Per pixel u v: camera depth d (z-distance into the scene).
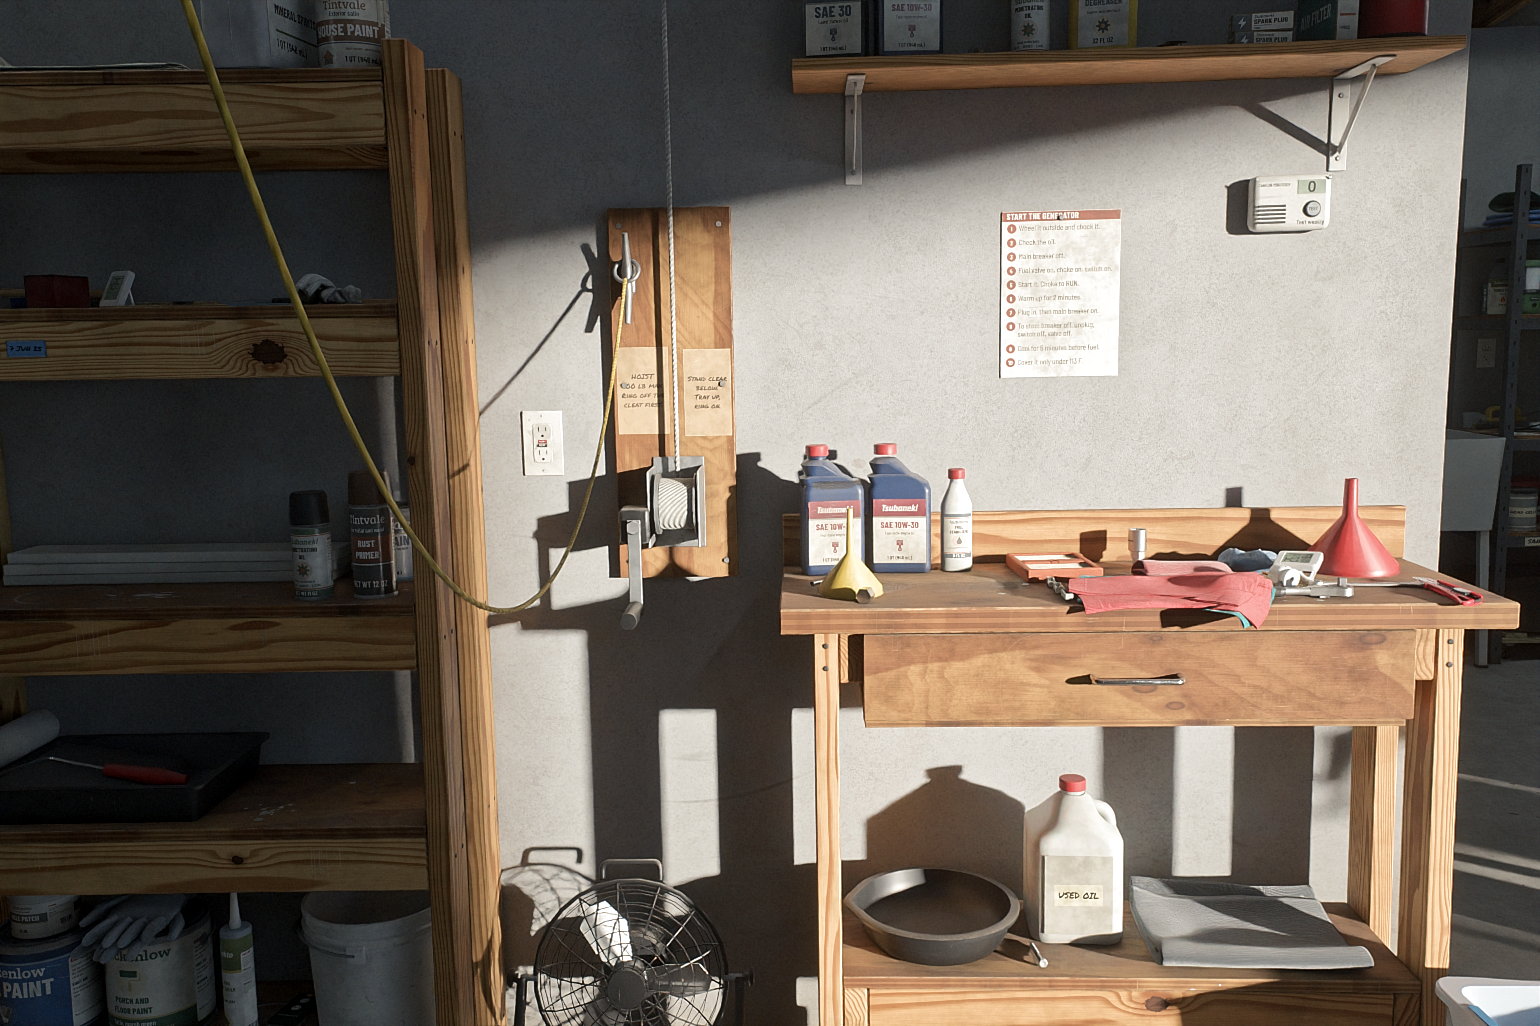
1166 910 2.223
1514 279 4.766
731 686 2.345
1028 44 2.066
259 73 1.922
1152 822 2.352
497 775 2.383
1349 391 2.236
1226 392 2.243
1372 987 2.026
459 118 2.193
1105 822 2.162
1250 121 2.180
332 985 2.165
